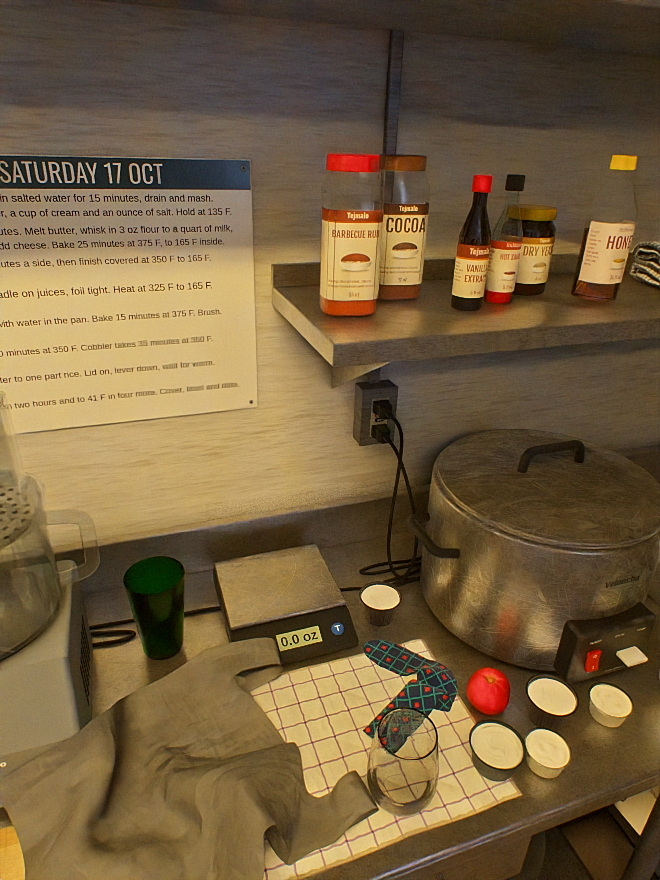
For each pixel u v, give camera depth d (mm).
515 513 855
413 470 1251
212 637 987
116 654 949
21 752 692
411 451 1227
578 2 634
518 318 820
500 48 934
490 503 878
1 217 808
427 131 953
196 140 850
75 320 897
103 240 862
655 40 847
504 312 846
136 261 889
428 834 720
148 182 849
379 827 724
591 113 1033
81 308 892
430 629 1019
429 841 712
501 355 1196
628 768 804
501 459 973
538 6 659
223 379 1017
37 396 927
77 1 740
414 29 830
